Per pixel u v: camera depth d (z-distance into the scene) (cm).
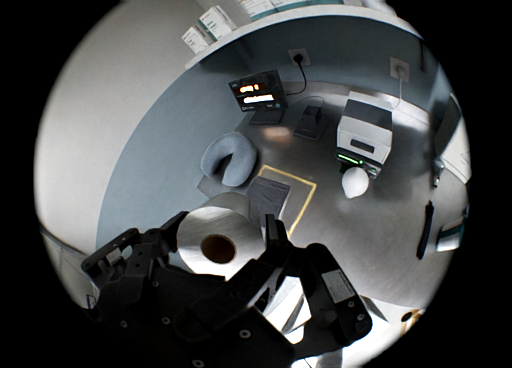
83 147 20.3
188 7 21.0
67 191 15.3
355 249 23.7
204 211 8.7
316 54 35.5
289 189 38.0
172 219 9.5
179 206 61.2
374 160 24.6
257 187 44.3
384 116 25.0
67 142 12.8
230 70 54.7
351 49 24.1
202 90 50.0
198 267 8.8
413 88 15.2
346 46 24.3
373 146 21.4
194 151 58.7
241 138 47.5
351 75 34.3
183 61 37.8
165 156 49.1
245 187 47.7
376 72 24.7
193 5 21.4
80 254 16.4
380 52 16.3
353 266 21.9
